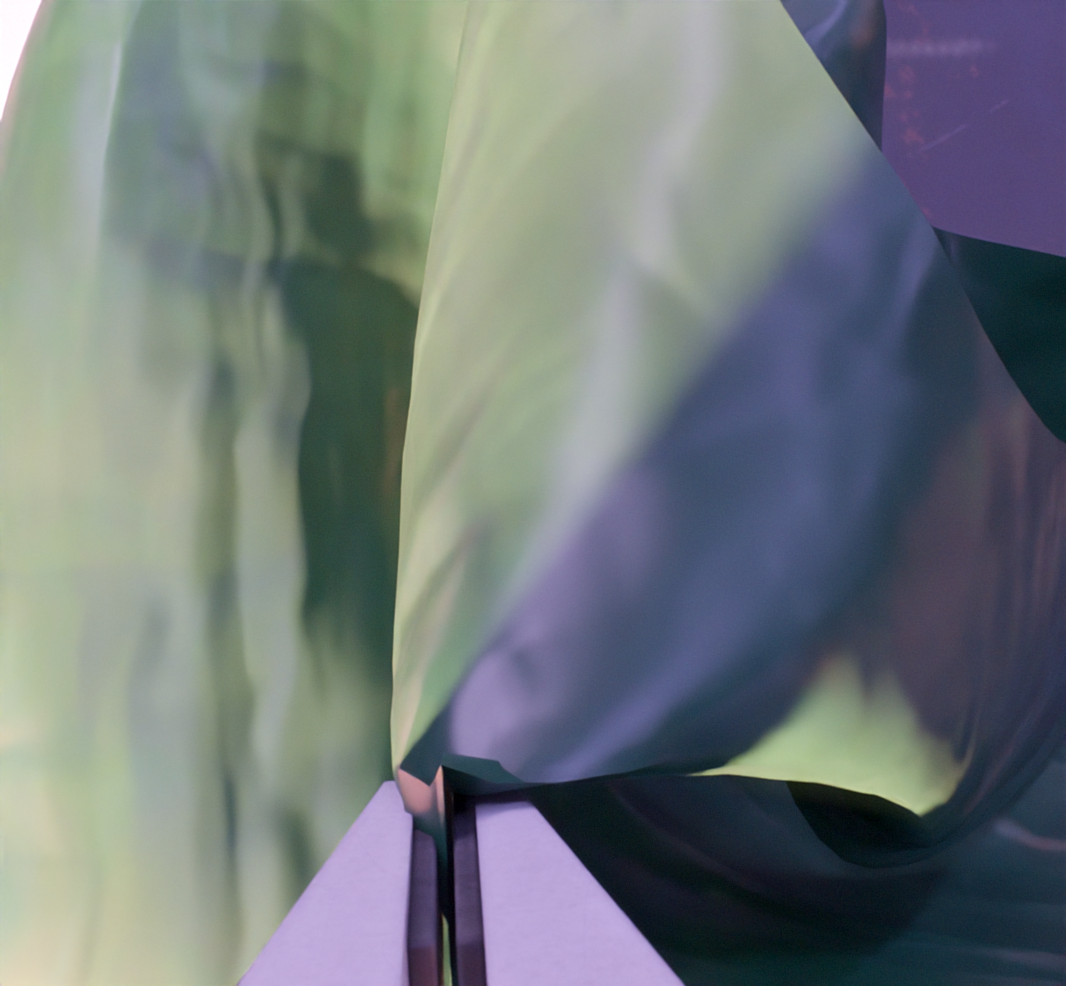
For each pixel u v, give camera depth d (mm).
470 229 150
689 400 128
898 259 133
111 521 205
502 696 119
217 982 189
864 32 204
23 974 189
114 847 192
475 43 159
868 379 130
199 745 197
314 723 204
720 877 173
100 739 196
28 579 203
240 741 199
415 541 139
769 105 136
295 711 204
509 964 86
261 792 198
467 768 114
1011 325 265
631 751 117
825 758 125
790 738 122
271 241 225
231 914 191
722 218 134
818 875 184
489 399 138
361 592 215
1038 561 154
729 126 136
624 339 132
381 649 213
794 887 179
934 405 134
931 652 133
